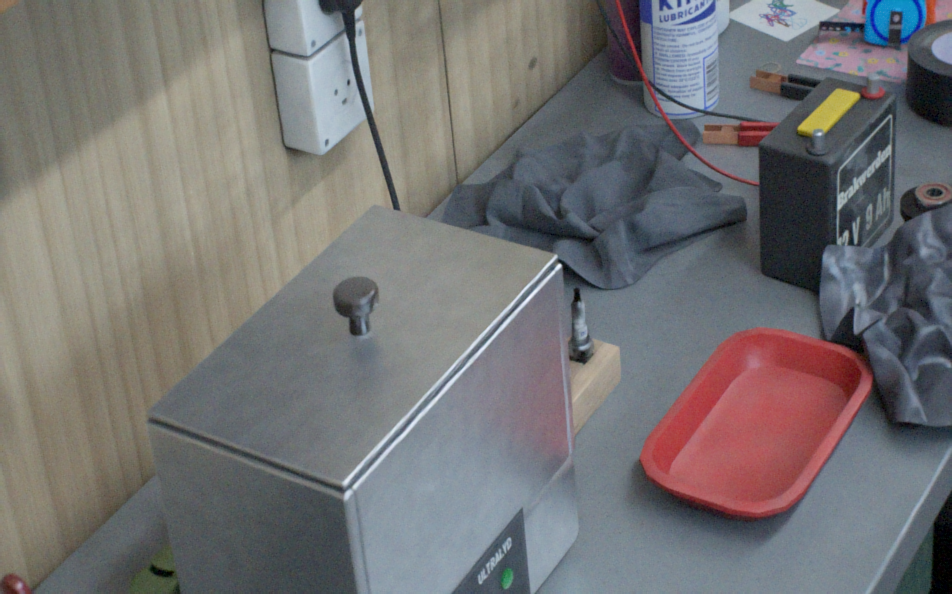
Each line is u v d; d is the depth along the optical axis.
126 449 1.553
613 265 1.740
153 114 1.500
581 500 1.498
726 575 1.411
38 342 1.438
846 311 1.658
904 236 1.657
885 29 2.048
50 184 1.415
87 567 1.492
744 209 1.801
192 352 1.603
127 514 1.541
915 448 1.508
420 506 1.224
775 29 2.121
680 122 1.934
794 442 1.523
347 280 1.268
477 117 1.934
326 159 1.717
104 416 1.521
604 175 1.842
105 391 1.516
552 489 1.387
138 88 1.479
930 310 1.579
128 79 1.467
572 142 1.948
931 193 1.681
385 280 1.321
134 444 1.560
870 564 1.405
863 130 1.666
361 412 1.200
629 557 1.438
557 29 2.043
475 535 1.297
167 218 1.540
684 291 1.720
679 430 1.523
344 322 1.284
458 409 1.242
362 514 1.164
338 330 1.277
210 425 1.205
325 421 1.196
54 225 1.428
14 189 1.384
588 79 2.071
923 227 1.651
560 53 2.060
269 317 1.298
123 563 1.492
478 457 1.279
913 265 1.617
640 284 1.736
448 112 1.883
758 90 2.012
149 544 1.507
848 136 1.656
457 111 1.898
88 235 1.462
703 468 1.508
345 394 1.217
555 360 1.350
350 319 1.267
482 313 1.276
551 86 2.057
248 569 1.238
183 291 1.577
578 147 1.936
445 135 1.886
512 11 1.953
